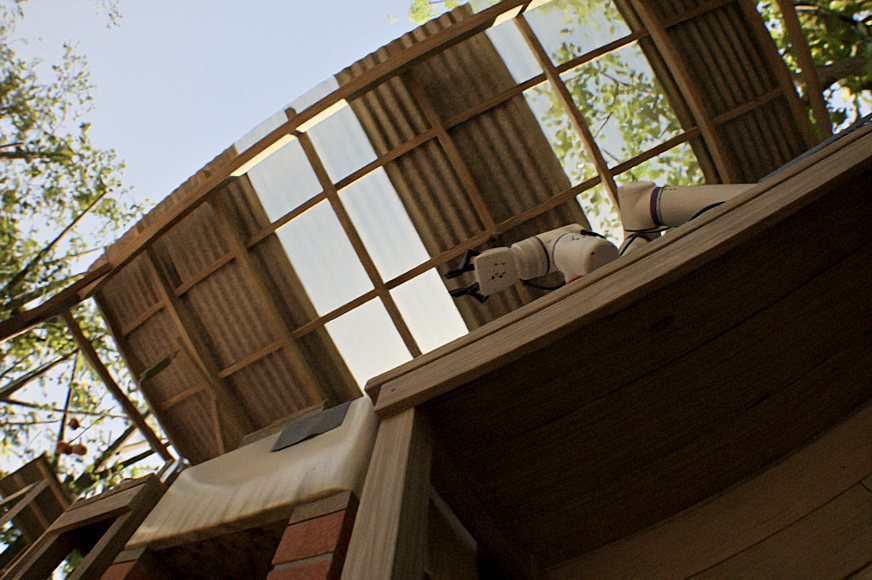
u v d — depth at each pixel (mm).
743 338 627
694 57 1770
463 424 690
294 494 534
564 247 895
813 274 585
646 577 672
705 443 697
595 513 755
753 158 1822
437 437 645
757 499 672
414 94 1870
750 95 1761
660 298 610
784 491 646
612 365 648
